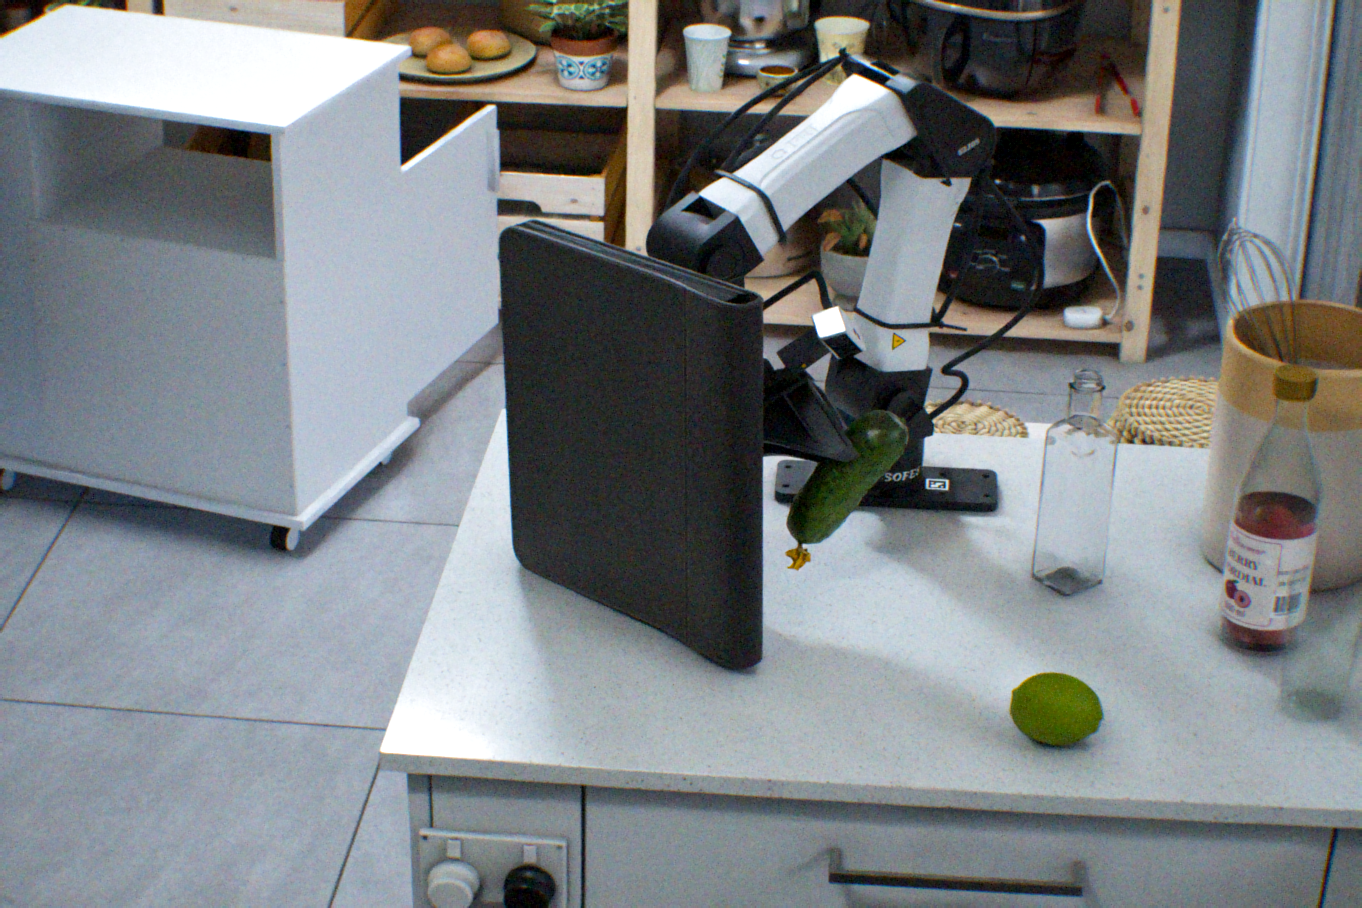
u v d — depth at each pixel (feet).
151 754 12.209
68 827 11.677
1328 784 7.130
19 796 11.875
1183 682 7.584
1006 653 7.713
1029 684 7.226
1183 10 16.739
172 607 13.373
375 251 13.968
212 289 13.292
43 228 13.488
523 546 8.062
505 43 16.073
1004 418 9.383
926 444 8.861
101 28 13.969
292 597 13.487
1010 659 7.684
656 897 7.443
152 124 14.351
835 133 7.756
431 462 14.796
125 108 12.940
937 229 8.108
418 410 15.353
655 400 7.427
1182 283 17.148
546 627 7.799
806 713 7.420
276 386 13.424
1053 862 7.268
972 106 15.579
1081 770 7.185
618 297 7.386
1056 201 15.853
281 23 15.564
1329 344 8.155
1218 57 16.865
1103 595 8.011
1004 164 15.924
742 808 7.271
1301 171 15.470
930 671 7.622
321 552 13.895
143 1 15.543
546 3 15.618
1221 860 7.218
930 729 7.356
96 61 13.500
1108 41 16.708
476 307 15.500
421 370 14.981
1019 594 8.010
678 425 7.386
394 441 14.532
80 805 11.830
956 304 16.349
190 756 12.204
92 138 13.824
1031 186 15.805
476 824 7.378
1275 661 7.688
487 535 8.272
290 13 15.528
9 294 13.771
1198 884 7.263
